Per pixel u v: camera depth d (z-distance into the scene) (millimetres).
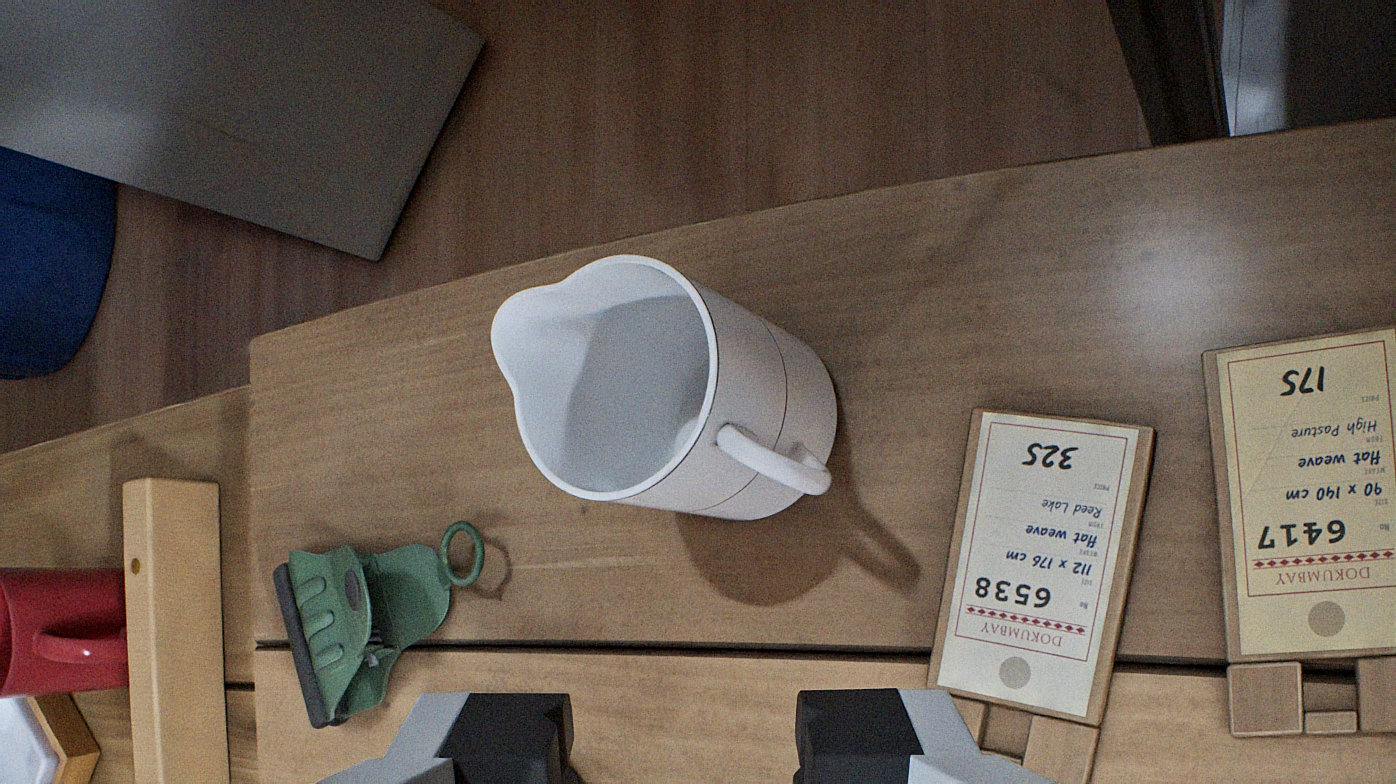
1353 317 265
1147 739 313
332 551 482
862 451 348
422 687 468
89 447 666
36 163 1799
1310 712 282
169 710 576
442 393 441
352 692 481
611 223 1358
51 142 1067
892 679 354
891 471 344
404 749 90
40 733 665
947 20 1088
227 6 1096
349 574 421
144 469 632
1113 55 1005
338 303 1646
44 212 1824
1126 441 297
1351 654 274
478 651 448
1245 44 818
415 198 1533
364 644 434
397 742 91
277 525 508
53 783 672
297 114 1262
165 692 573
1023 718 332
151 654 564
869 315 339
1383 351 257
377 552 472
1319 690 284
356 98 1305
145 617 563
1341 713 277
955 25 1085
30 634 571
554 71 1372
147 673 568
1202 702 303
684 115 1279
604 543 407
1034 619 320
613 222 1357
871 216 334
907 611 348
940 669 338
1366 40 770
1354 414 263
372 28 1245
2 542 749
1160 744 311
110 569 639
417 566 453
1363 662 272
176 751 582
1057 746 322
